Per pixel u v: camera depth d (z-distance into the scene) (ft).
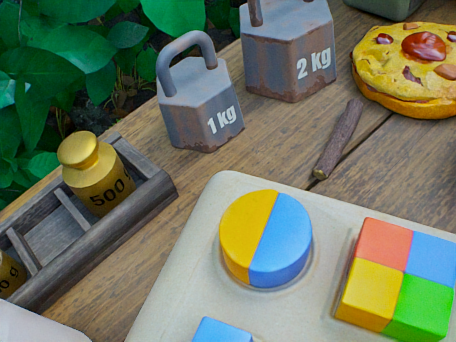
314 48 0.900
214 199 0.820
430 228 0.712
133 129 1.085
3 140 2.408
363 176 0.842
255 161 0.929
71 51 2.518
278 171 0.899
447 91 0.830
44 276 0.786
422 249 0.611
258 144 0.955
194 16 2.362
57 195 0.908
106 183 0.815
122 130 1.094
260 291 0.701
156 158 1.006
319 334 0.649
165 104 0.886
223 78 0.884
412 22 0.987
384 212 0.786
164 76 0.839
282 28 0.882
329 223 0.752
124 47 2.950
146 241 0.880
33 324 0.590
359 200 0.814
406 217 0.768
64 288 0.840
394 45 0.925
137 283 0.829
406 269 0.599
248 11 0.951
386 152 0.861
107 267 0.867
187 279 0.735
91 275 0.865
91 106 4.213
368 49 0.945
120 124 1.110
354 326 0.641
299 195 0.791
